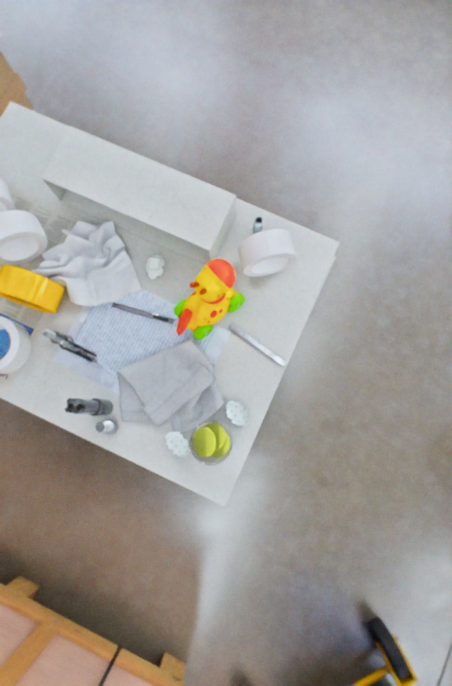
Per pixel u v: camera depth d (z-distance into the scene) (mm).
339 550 1554
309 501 1583
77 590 1527
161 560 1546
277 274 837
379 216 1781
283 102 1874
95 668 1290
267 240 736
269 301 828
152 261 825
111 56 1911
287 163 1822
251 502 1582
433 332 1696
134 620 1511
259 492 1588
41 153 881
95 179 776
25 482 1591
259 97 1877
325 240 850
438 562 1548
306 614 1516
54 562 1543
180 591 1528
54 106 1866
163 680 1345
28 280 720
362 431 1628
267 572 1540
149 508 1577
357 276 1736
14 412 1636
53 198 864
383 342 1688
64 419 787
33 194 865
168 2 1962
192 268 839
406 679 1369
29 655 1191
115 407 792
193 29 1937
